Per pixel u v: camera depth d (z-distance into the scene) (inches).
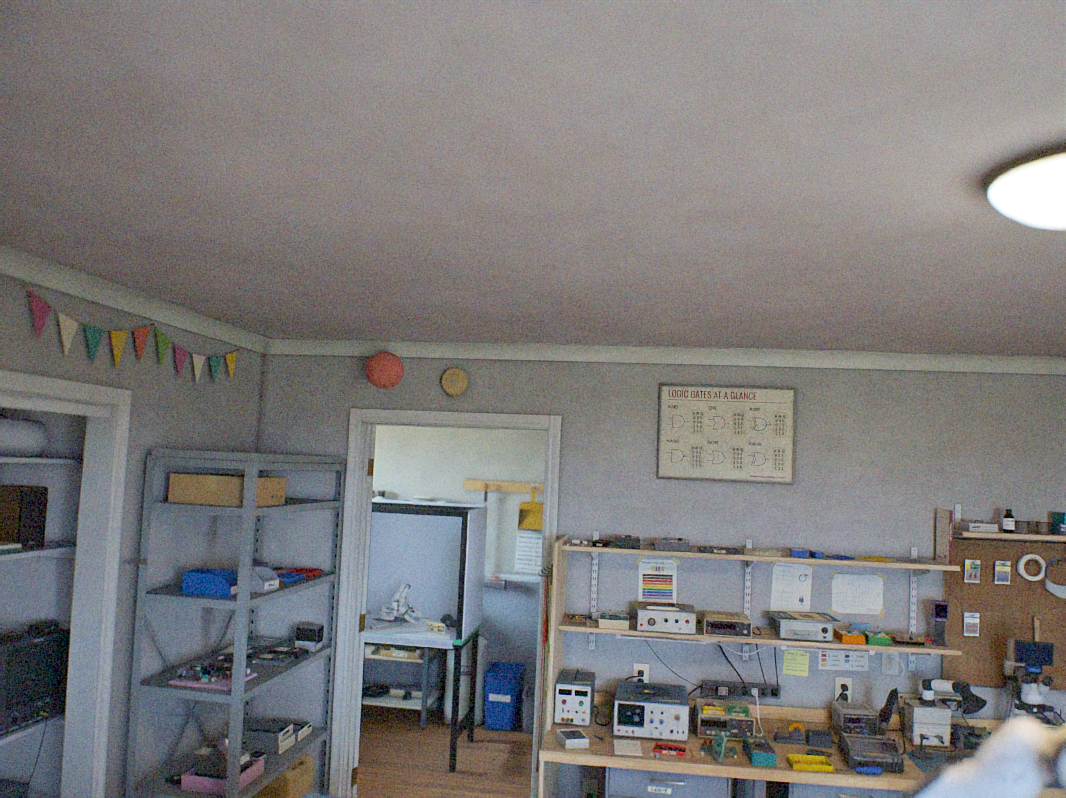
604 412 149.00
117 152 61.34
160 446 126.41
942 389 140.70
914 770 115.20
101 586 113.20
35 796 123.28
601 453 148.40
